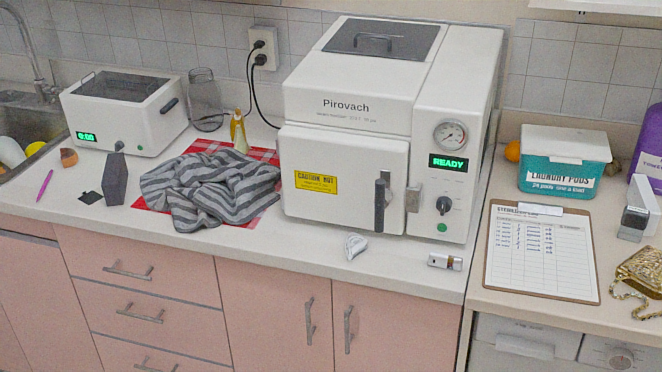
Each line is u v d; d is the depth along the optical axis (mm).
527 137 1482
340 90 1268
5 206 1570
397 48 1415
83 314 1781
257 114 1909
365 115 1280
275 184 1594
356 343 1484
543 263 1302
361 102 1266
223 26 1790
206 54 1861
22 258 1715
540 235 1377
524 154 1453
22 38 1874
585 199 1491
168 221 1480
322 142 1296
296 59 1777
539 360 1357
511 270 1287
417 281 1291
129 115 1634
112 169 1545
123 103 1628
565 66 1554
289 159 1347
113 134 1690
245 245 1400
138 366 1767
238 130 1697
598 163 1415
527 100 1634
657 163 1452
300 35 1731
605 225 1409
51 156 1737
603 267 1296
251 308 1532
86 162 1707
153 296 1628
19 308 1868
